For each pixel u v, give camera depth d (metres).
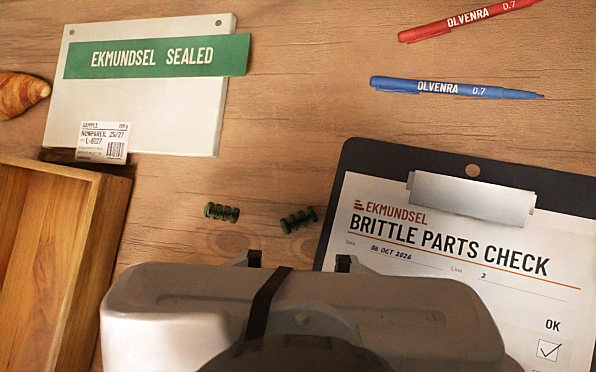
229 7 0.450
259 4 0.439
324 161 0.390
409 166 0.362
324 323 0.182
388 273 0.353
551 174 0.326
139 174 0.454
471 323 0.196
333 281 0.231
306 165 0.395
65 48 0.501
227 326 0.177
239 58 0.421
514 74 0.349
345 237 0.369
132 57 0.465
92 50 0.485
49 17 0.535
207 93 0.428
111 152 0.454
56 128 0.486
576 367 0.301
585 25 0.338
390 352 0.176
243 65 0.418
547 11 0.349
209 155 0.417
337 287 0.225
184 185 0.434
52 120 0.490
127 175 0.458
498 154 0.344
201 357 0.178
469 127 0.354
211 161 0.428
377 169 0.370
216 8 0.456
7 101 0.496
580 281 0.309
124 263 0.442
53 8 0.535
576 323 0.306
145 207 0.445
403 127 0.372
